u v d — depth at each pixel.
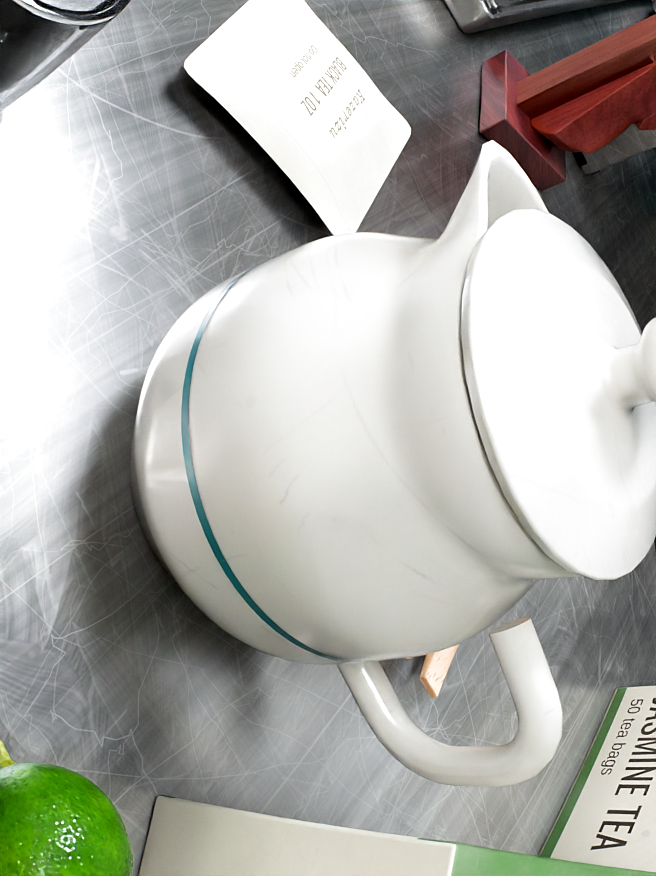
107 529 0.249
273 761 0.272
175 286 0.285
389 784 0.306
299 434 0.193
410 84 0.415
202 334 0.220
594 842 0.348
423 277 0.196
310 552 0.196
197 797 0.249
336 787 0.288
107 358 0.261
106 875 0.178
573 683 0.405
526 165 0.467
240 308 0.214
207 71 0.300
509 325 0.176
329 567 0.197
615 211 0.563
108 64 0.283
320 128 0.324
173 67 0.304
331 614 0.205
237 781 0.261
